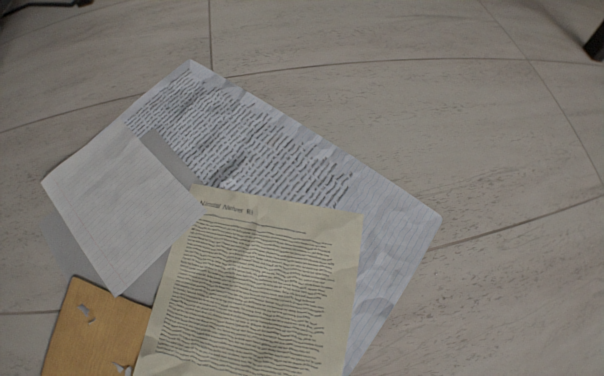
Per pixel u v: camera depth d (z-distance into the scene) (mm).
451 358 293
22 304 298
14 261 320
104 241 338
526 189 385
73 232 341
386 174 387
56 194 358
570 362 280
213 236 346
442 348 298
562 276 330
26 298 302
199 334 297
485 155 406
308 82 450
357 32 508
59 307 302
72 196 360
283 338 300
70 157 379
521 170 398
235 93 437
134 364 279
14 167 380
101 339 288
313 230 353
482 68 488
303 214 361
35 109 428
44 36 518
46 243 334
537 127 436
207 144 399
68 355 276
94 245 335
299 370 283
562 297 318
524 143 420
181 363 281
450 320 311
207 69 459
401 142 409
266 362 286
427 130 420
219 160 389
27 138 402
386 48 493
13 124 415
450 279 331
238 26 508
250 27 507
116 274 322
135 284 319
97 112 423
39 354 275
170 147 395
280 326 306
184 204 361
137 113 420
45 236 337
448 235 354
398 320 312
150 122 413
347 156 396
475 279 331
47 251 329
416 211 366
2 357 265
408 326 309
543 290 323
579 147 425
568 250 345
